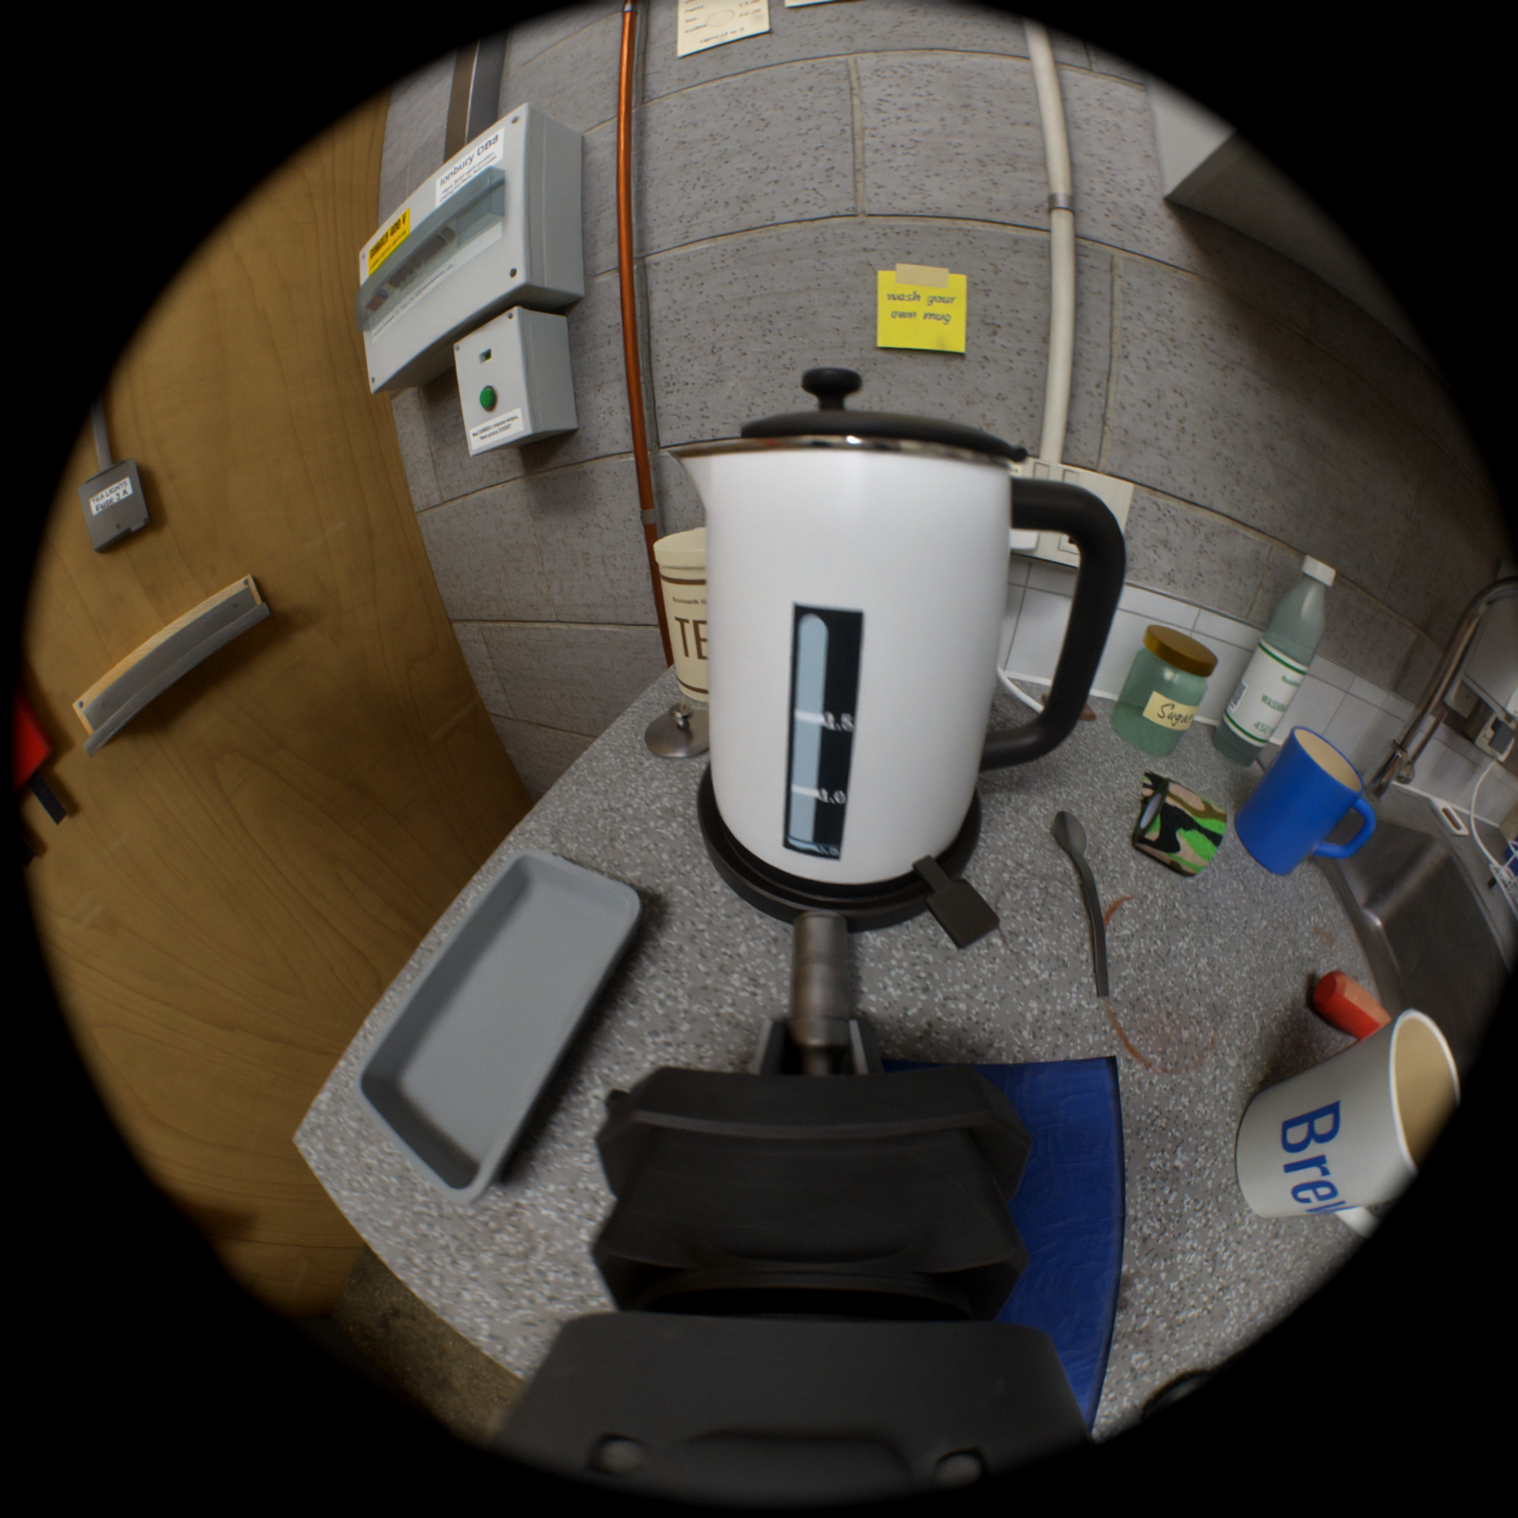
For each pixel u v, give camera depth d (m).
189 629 0.193
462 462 0.439
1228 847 0.214
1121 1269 0.051
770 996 0.180
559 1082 0.140
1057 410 0.234
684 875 0.237
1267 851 0.187
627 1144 0.076
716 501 0.138
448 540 0.538
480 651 0.684
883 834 0.175
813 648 0.134
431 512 0.510
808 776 0.162
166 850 0.177
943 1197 0.050
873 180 0.152
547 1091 0.136
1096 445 0.252
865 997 0.178
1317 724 0.265
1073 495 0.132
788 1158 0.067
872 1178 0.059
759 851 0.205
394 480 0.456
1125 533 0.287
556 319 0.279
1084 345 0.200
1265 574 0.234
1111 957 0.174
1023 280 0.182
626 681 0.608
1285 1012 0.110
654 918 0.214
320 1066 0.364
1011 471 0.271
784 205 0.185
